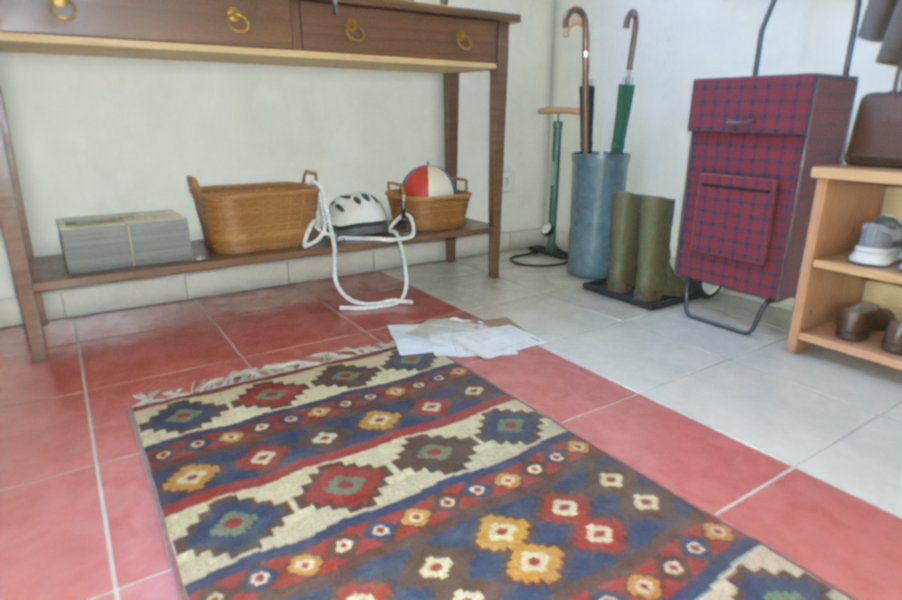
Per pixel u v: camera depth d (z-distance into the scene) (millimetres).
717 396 1253
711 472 986
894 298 1558
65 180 1629
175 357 1437
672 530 839
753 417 1166
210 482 943
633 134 2183
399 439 1071
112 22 1324
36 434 1091
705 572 759
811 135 1404
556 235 2601
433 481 948
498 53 1908
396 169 2187
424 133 2215
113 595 729
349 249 1794
